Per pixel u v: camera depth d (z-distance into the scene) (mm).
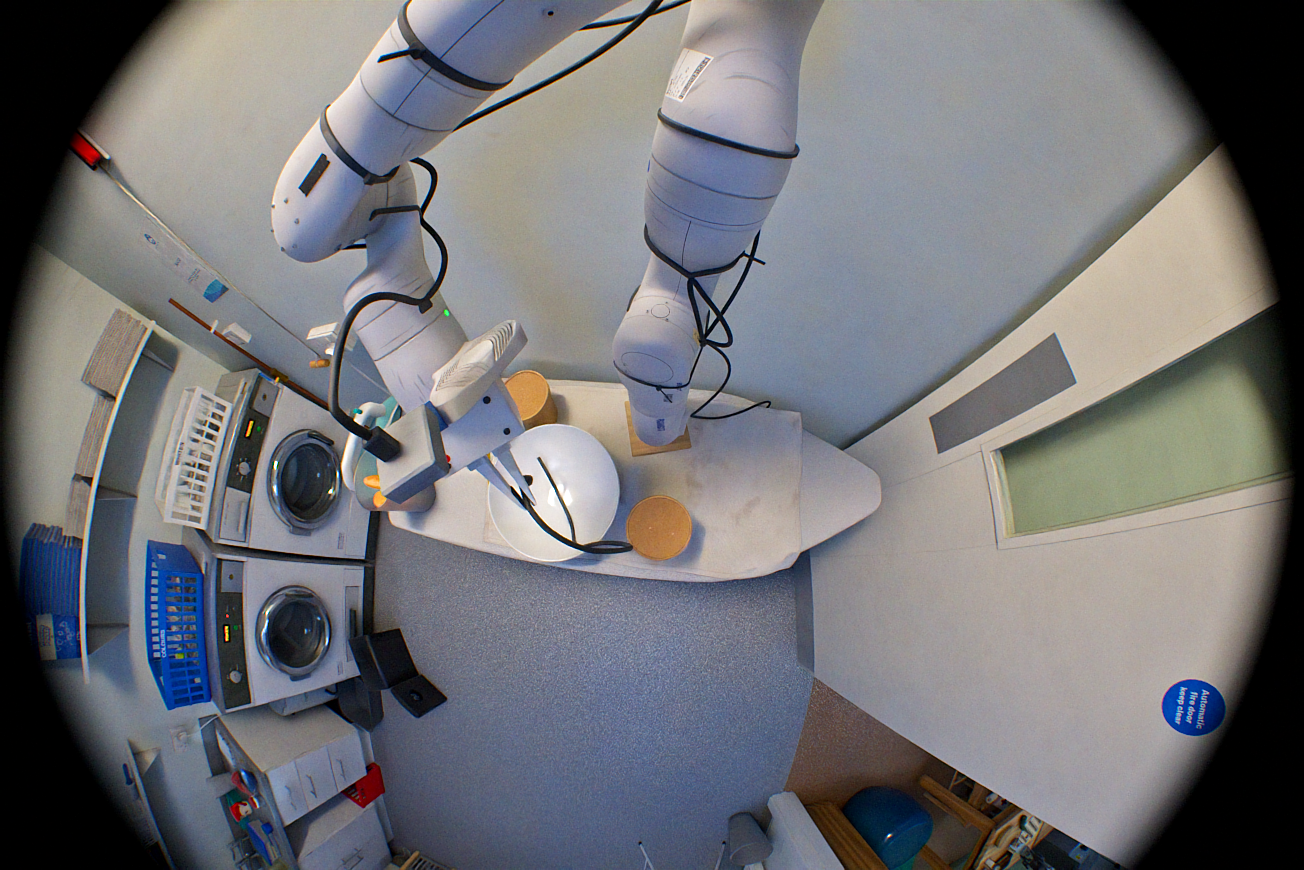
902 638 580
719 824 897
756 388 711
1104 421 172
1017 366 293
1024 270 203
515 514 571
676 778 1037
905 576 619
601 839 863
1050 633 176
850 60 103
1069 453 254
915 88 99
